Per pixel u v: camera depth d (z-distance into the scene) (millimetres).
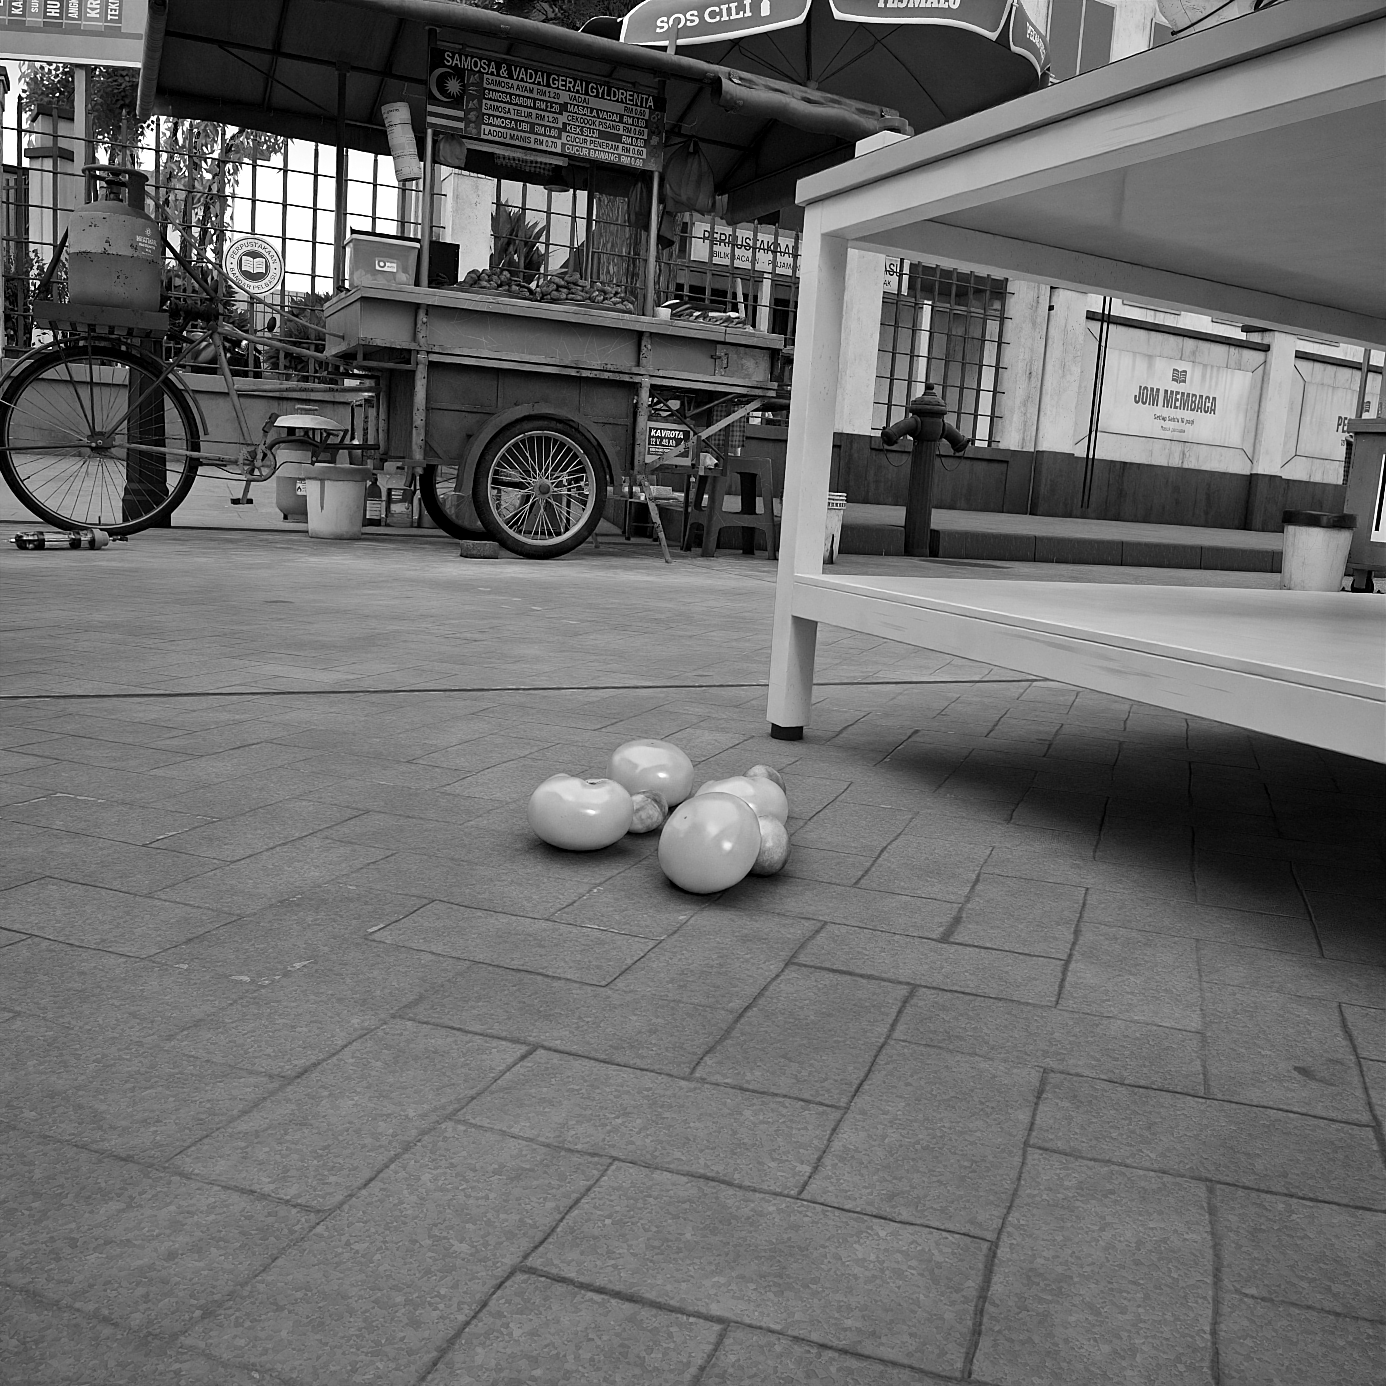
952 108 6273
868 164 1420
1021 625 1212
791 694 1648
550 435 4786
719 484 5809
